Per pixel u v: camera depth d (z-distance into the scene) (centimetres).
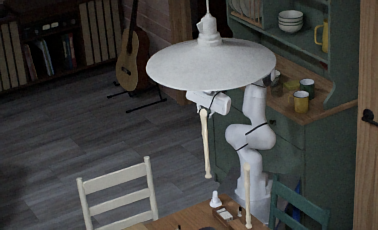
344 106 415.7
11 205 509.5
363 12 359.4
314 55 411.5
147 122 601.8
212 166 511.3
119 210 496.4
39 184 530.9
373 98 374.0
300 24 435.2
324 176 429.9
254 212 382.7
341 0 388.6
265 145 375.1
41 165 553.9
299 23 434.9
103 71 695.1
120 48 676.1
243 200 392.8
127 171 370.9
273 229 361.4
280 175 411.3
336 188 439.2
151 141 574.5
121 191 516.4
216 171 508.4
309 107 415.9
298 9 449.5
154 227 349.9
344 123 422.8
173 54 255.1
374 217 402.3
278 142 431.5
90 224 368.1
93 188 364.8
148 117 609.2
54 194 518.3
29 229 483.5
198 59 247.2
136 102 634.3
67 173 541.6
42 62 649.0
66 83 677.6
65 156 563.2
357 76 414.8
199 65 245.1
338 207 446.3
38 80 645.1
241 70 243.6
